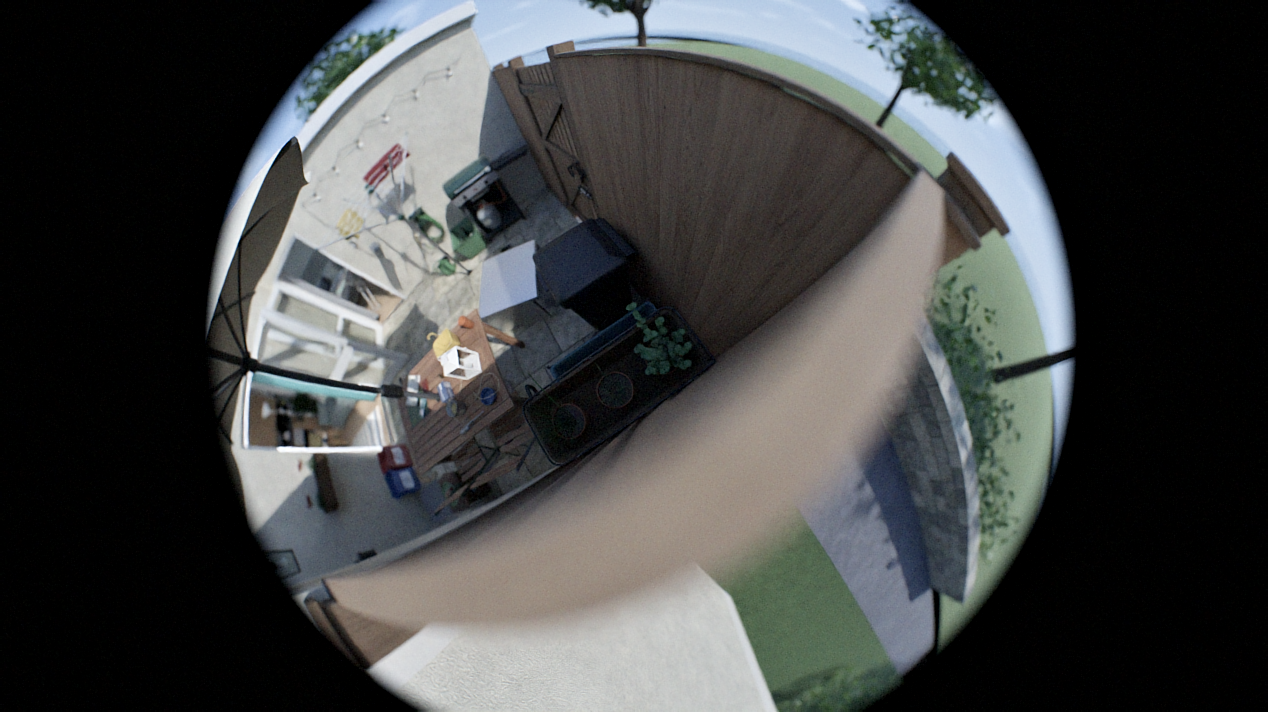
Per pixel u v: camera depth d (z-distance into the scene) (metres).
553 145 1.267
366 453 1.271
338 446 1.751
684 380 0.661
